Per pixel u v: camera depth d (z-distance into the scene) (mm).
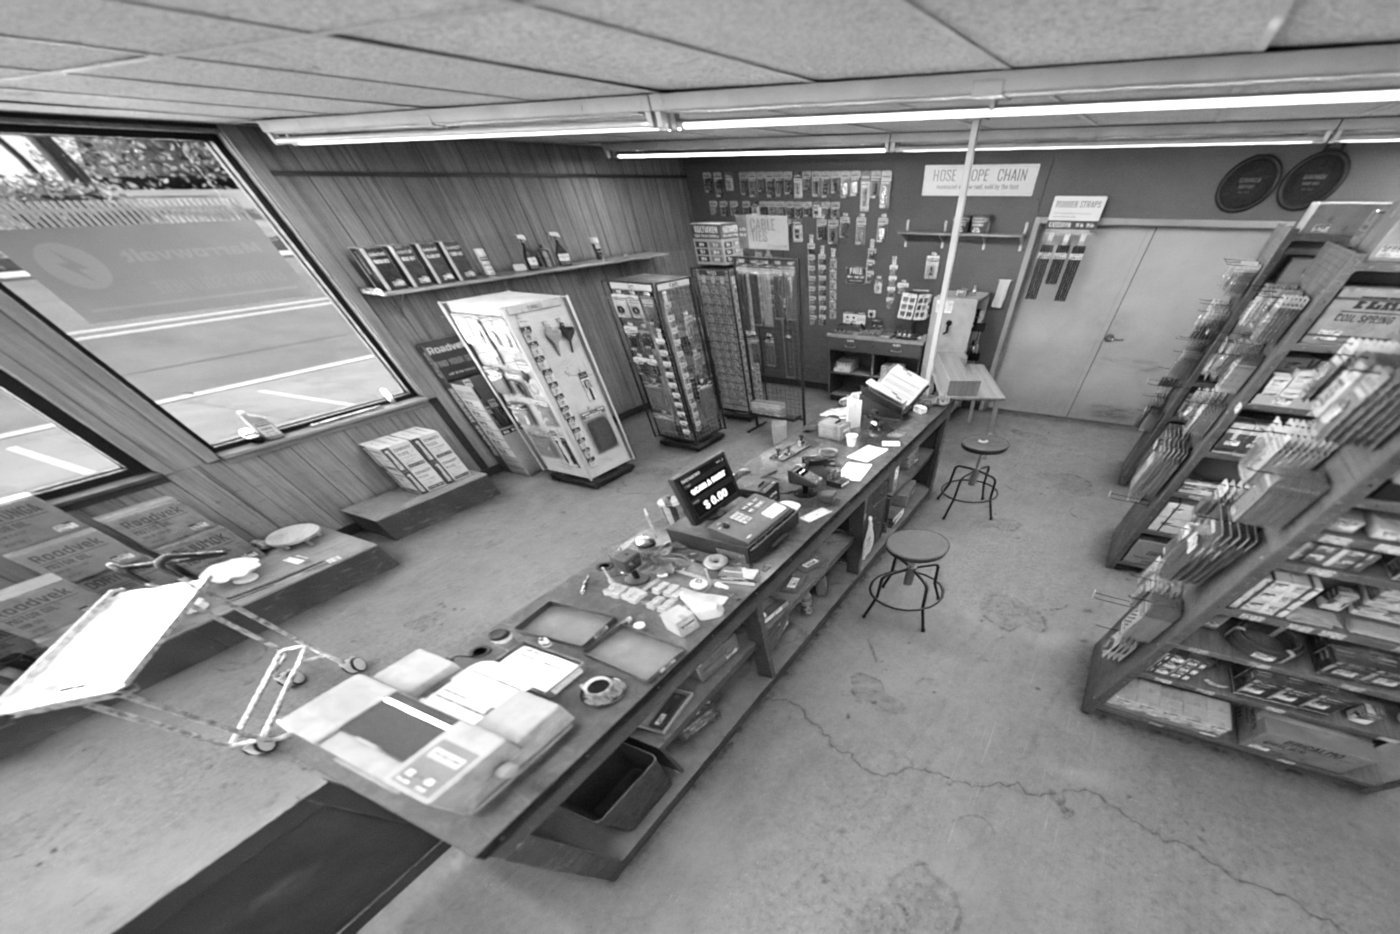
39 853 1996
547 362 3468
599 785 2014
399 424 3767
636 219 4748
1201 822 2082
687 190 5106
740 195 4976
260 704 2565
